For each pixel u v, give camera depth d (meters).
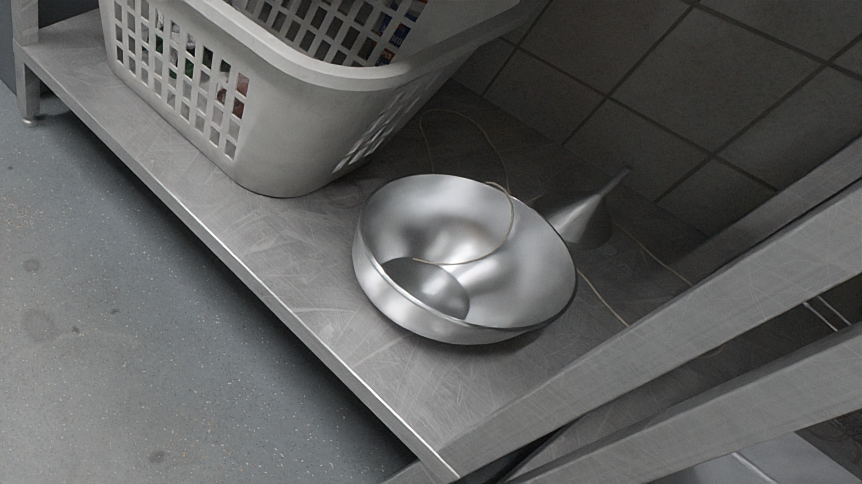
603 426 0.695
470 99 1.027
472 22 0.808
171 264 1.076
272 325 1.003
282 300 0.795
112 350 0.977
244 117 0.805
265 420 0.909
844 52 0.709
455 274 0.813
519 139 0.970
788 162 0.789
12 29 1.198
